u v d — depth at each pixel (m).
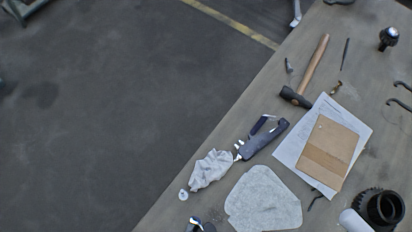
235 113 0.854
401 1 2.644
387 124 0.860
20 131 1.730
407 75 0.970
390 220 0.641
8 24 2.219
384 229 0.648
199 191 0.734
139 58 2.068
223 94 1.946
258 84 0.910
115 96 1.899
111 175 1.631
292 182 0.756
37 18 2.257
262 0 2.459
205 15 2.323
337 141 0.815
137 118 1.825
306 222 0.703
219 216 0.704
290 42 1.009
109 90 1.920
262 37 2.229
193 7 2.367
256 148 0.777
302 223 0.702
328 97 0.886
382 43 0.992
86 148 1.704
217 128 0.826
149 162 1.684
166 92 1.933
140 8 2.338
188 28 2.239
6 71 1.966
